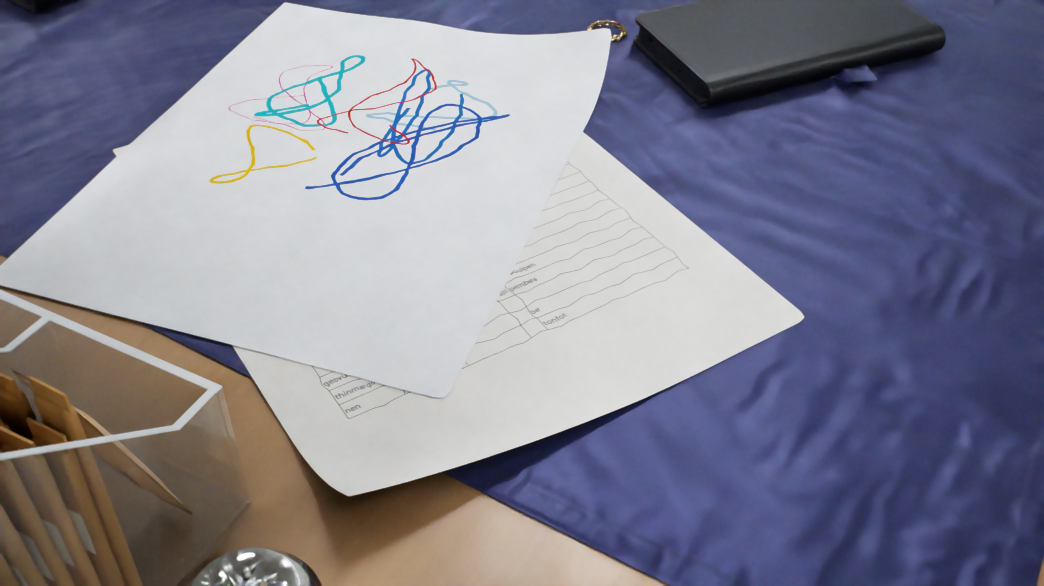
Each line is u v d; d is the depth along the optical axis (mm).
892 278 468
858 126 561
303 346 426
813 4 630
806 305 453
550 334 435
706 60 577
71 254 466
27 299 446
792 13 620
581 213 497
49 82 574
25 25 621
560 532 364
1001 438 400
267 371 416
